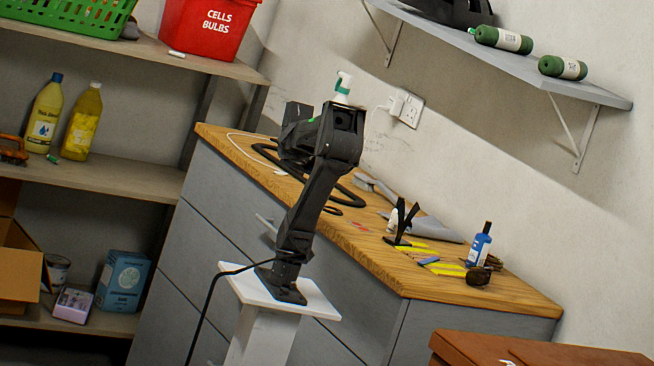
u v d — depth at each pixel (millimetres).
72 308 4749
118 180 4792
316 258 3855
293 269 3438
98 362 4947
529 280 3894
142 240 5223
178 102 5170
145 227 5217
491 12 4208
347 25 4875
